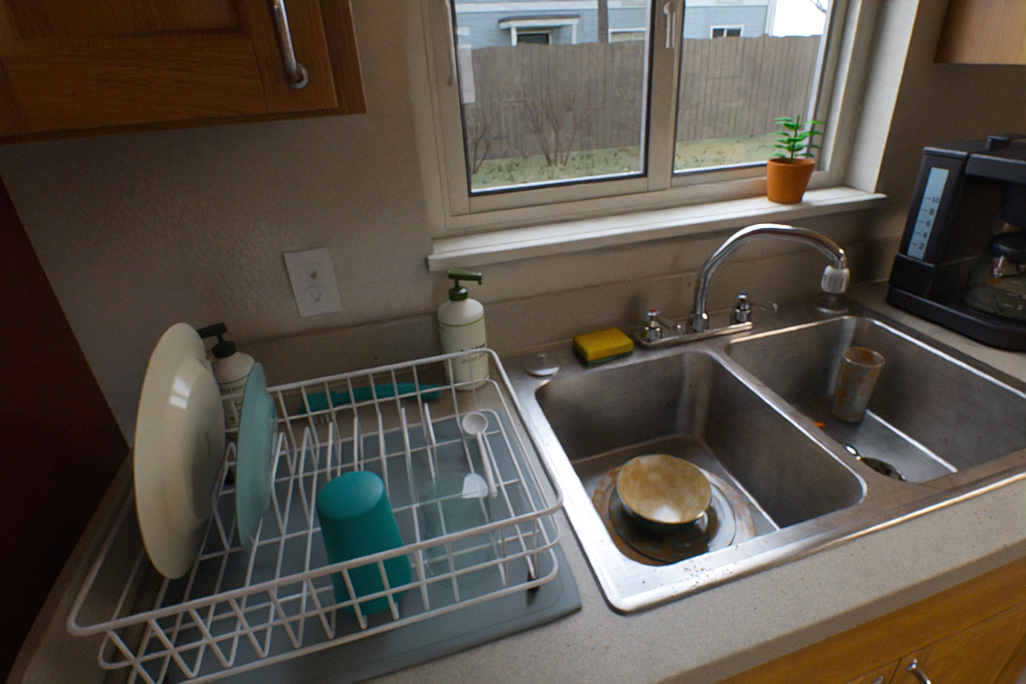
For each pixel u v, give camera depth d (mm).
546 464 531
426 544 450
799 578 541
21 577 593
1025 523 585
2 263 652
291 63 407
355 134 779
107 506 540
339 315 888
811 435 739
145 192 730
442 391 884
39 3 377
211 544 611
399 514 642
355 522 459
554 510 478
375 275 878
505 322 964
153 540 445
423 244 880
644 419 992
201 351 590
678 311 1070
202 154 732
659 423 1007
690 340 986
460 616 519
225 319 835
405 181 829
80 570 472
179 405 484
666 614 514
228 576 571
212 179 748
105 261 751
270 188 776
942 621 651
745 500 872
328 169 788
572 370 920
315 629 513
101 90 408
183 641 506
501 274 944
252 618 525
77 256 738
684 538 798
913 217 1003
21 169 677
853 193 1123
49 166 685
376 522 473
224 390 748
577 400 931
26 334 676
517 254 904
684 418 1014
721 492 862
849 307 1087
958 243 979
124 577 536
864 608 516
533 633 504
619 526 811
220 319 833
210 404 561
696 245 1041
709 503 774
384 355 921
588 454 984
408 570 529
